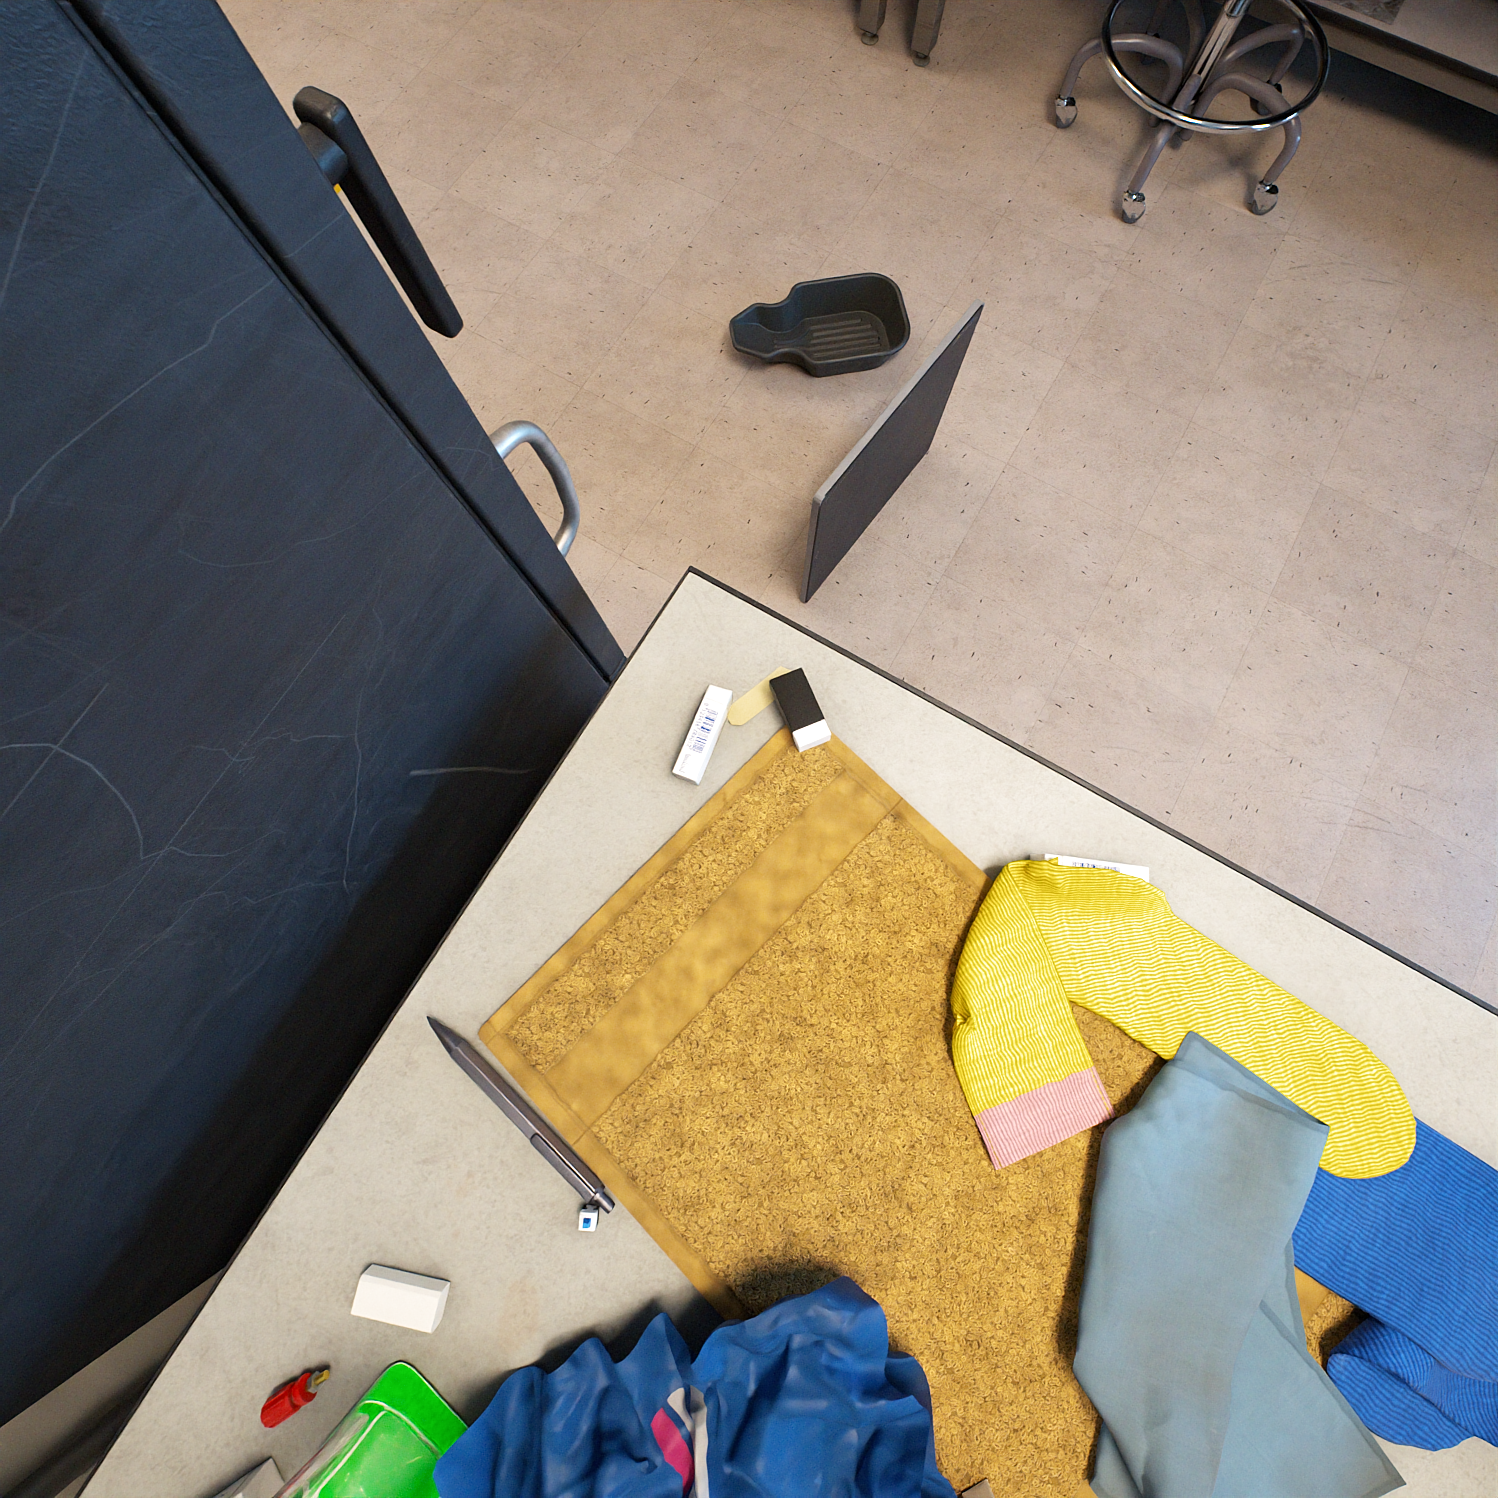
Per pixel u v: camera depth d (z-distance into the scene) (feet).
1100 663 4.351
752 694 1.276
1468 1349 0.952
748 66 5.501
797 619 4.447
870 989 1.146
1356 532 4.524
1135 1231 1.015
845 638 4.413
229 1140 1.268
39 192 0.426
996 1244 1.061
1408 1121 1.082
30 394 0.474
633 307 4.998
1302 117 5.313
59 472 0.513
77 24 0.415
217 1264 1.502
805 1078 1.118
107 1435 1.189
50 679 0.583
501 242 5.147
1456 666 4.312
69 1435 1.211
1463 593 4.420
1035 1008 1.109
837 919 1.172
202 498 0.620
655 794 1.239
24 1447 1.161
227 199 0.535
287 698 0.838
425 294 0.909
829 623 4.437
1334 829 4.101
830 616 4.448
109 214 0.461
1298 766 4.188
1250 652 4.353
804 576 4.084
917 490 4.637
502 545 1.100
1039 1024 1.110
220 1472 1.022
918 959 1.156
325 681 0.881
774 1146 1.098
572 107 5.433
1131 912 1.152
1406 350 4.829
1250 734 4.236
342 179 0.767
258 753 0.841
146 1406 1.042
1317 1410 0.997
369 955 1.393
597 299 5.018
